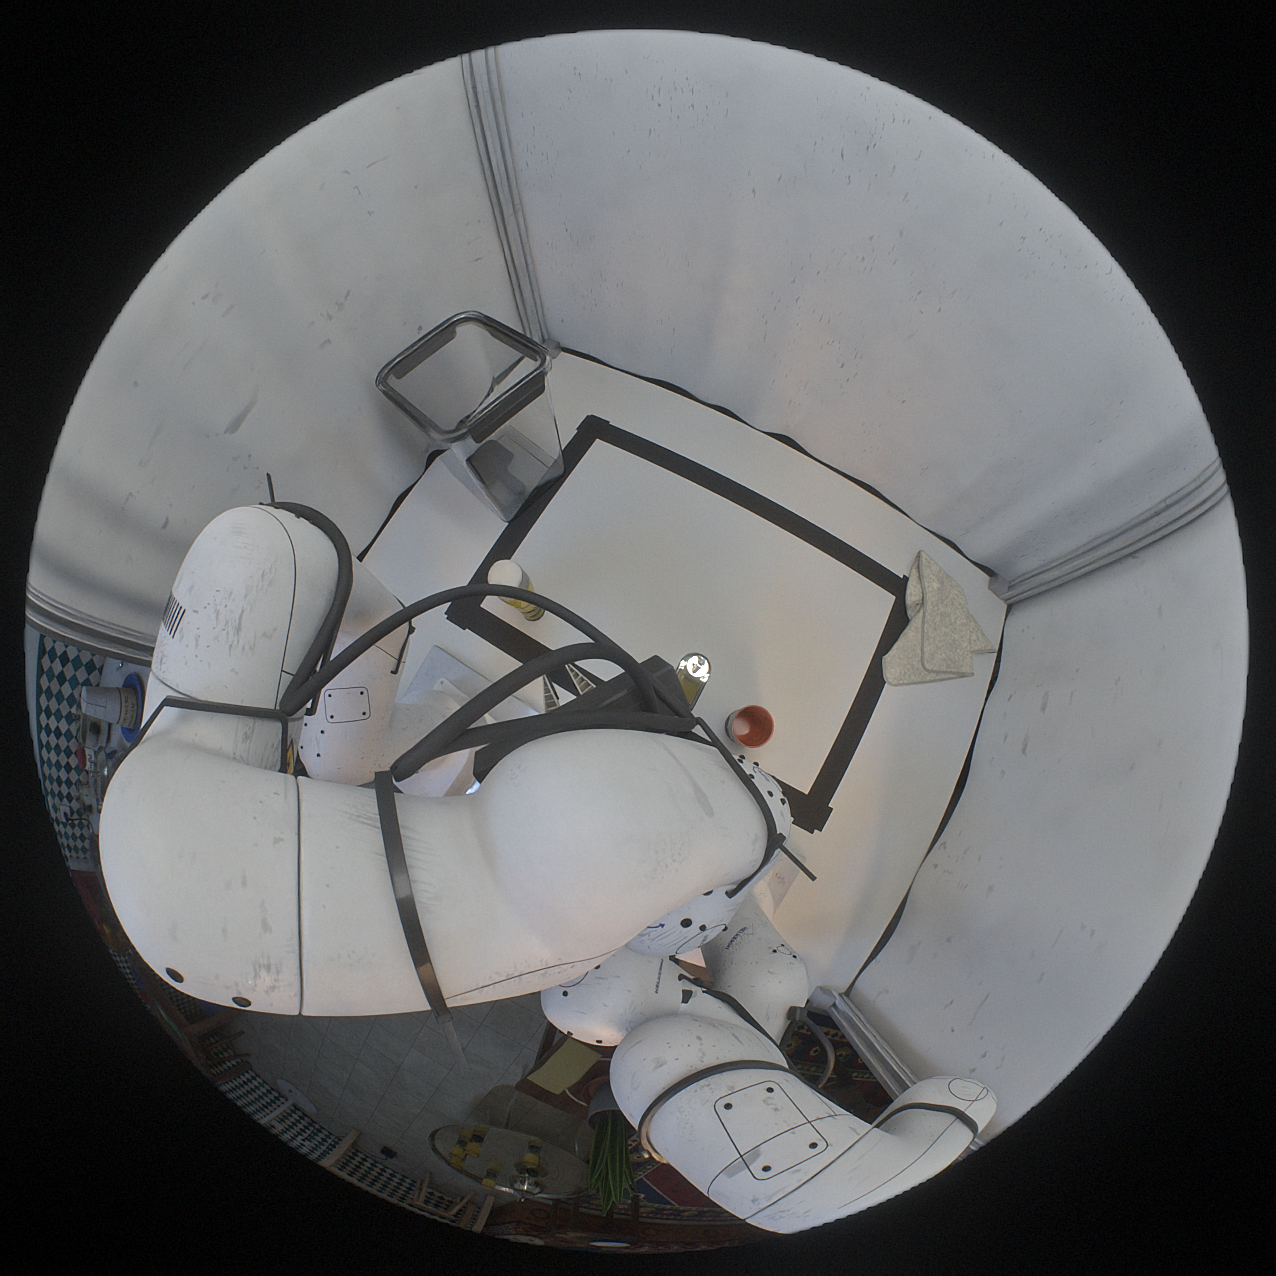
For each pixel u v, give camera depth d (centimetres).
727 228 35.9
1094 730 32.6
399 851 9.3
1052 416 31.4
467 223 39.6
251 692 12.0
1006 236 17.4
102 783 44.6
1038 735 42.8
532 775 12.2
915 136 12.5
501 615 60.5
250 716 12.1
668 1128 10.8
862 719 57.3
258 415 32.9
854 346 43.6
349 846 8.9
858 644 59.6
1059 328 21.9
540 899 10.6
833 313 40.7
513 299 58.4
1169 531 23.8
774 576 61.7
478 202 37.6
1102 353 19.1
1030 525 47.3
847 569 62.0
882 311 36.4
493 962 10.1
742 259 39.5
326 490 49.1
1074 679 39.5
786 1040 22.3
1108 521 35.6
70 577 15.0
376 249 32.0
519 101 21.8
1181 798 14.9
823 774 55.8
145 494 22.9
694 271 44.8
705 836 13.3
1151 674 25.2
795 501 64.4
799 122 18.3
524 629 60.1
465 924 9.9
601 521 63.5
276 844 7.4
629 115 23.1
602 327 61.9
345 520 55.4
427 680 56.8
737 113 19.6
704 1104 11.3
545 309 62.5
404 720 37.6
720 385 63.4
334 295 32.1
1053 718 41.0
